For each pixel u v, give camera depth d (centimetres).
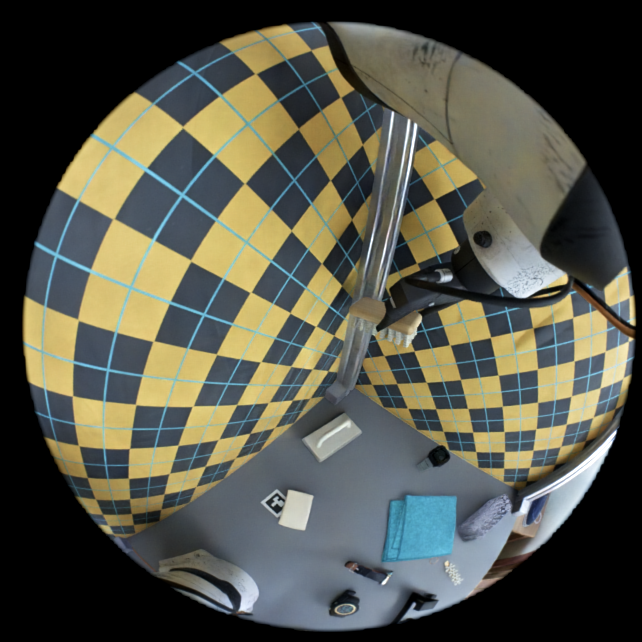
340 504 34.7
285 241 21.3
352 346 46.7
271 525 29.5
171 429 19.8
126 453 14.5
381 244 30.8
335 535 29.2
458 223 25.1
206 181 12.0
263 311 24.0
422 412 45.4
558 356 20.4
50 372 5.6
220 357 22.0
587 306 14.5
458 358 34.2
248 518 29.7
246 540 25.7
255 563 21.7
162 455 19.7
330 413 51.5
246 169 13.8
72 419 7.9
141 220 9.7
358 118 17.7
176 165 9.5
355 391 57.2
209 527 25.8
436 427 44.3
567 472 16.7
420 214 28.2
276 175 16.1
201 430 24.3
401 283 17.5
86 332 8.9
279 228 19.8
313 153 17.3
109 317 10.5
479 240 11.0
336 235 27.1
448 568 19.0
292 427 47.6
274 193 17.1
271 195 17.0
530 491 26.0
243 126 11.0
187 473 25.2
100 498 9.5
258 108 10.5
